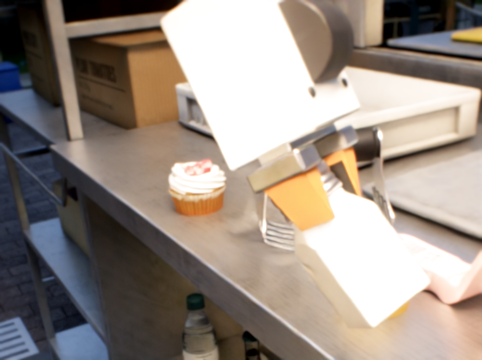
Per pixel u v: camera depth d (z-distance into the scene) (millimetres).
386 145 848
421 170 775
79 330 2062
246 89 331
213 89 339
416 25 5055
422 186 737
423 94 979
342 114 354
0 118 1687
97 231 1138
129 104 1174
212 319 1352
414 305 521
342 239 357
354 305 359
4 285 2660
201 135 1040
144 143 1018
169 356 1333
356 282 356
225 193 786
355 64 1210
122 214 802
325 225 356
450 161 800
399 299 360
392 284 360
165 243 695
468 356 453
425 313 509
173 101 1196
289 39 325
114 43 1149
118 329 1243
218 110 343
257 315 547
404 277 361
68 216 1667
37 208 3465
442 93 947
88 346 1974
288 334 508
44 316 1984
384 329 492
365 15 1177
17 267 2808
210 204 719
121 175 877
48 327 2006
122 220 810
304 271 587
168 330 1305
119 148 1002
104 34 1310
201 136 1034
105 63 1215
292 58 321
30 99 1581
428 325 493
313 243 357
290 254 620
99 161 945
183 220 716
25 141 4800
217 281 601
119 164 924
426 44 1141
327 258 355
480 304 516
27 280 2686
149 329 1280
